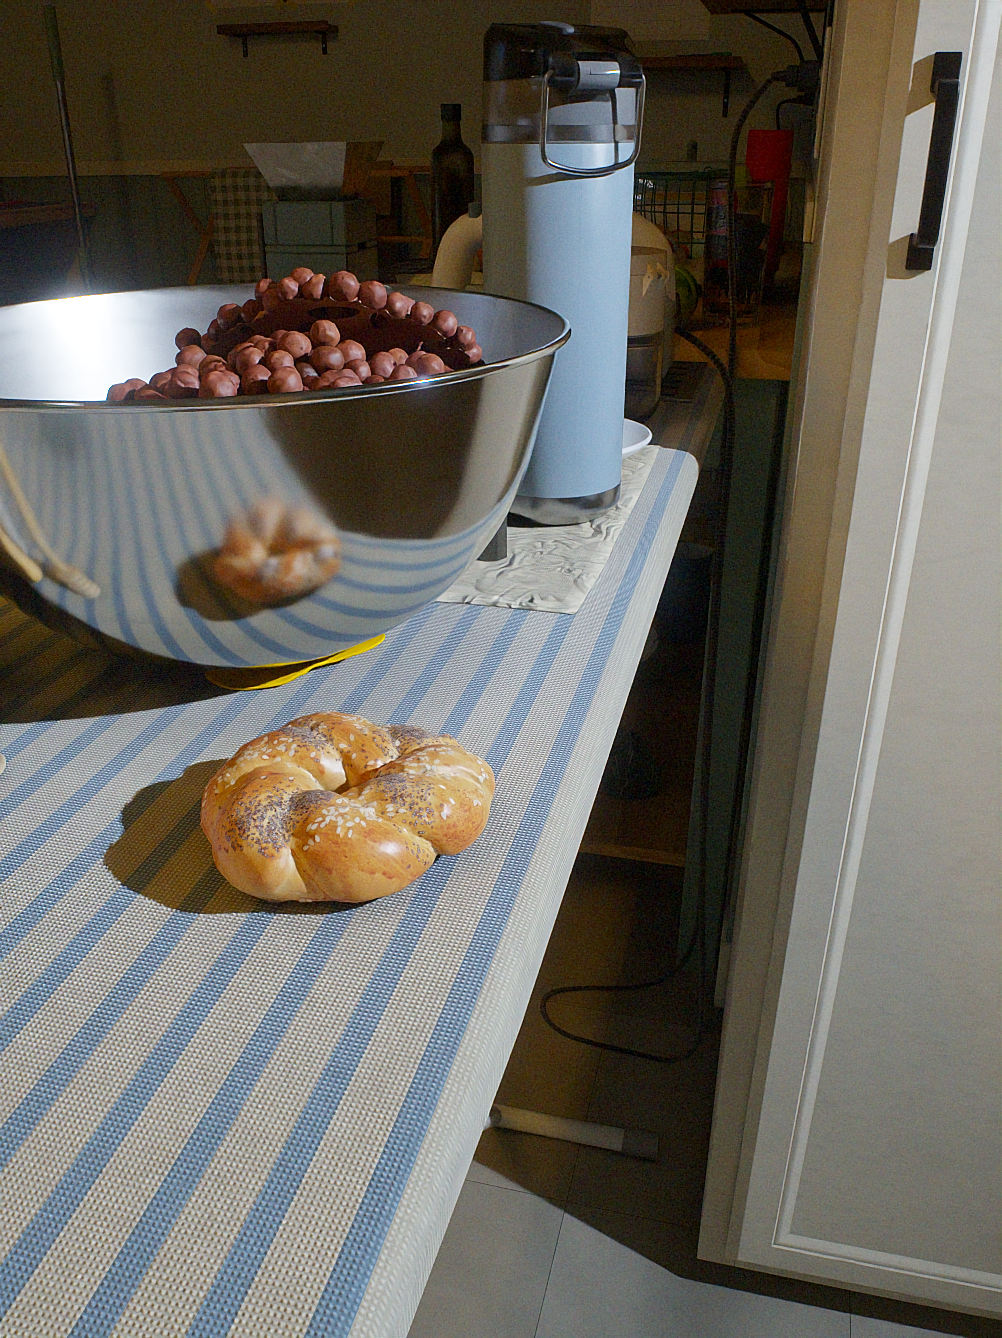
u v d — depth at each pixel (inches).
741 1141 40.24
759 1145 39.06
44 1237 8.88
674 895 66.96
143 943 12.17
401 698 17.40
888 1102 37.09
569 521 24.54
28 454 13.12
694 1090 53.28
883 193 25.26
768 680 36.64
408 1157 9.64
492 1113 48.59
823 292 27.08
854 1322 42.55
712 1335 42.17
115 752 15.92
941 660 29.91
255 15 108.06
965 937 33.51
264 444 13.12
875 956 34.64
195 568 14.05
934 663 30.00
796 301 57.37
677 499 26.92
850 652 30.18
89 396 21.17
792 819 33.21
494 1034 11.21
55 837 14.00
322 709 17.08
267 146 46.49
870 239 25.84
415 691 17.62
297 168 47.06
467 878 13.23
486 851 13.73
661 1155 49.87
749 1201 40.43
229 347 18.13
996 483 27.54
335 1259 8.72
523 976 12.14
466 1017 11.17
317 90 109.79
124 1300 8.39
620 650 19.14
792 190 103.08
